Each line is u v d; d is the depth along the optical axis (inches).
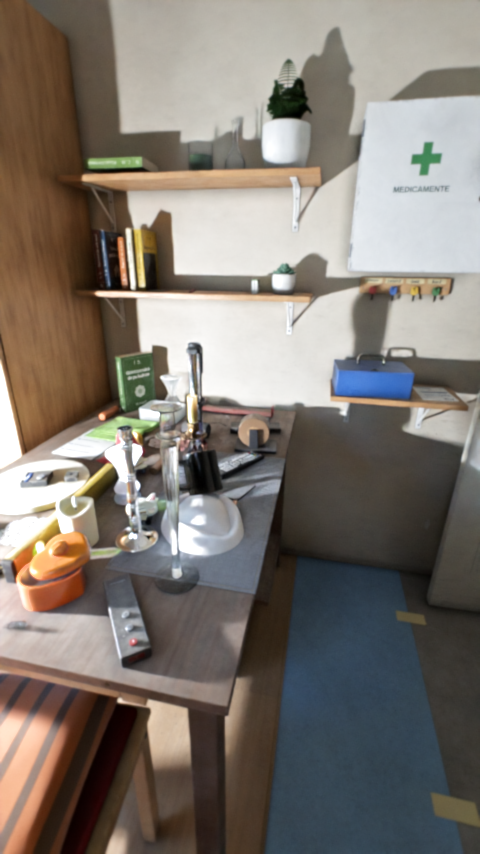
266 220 55.12
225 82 50.15
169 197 56.54
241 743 45.52
